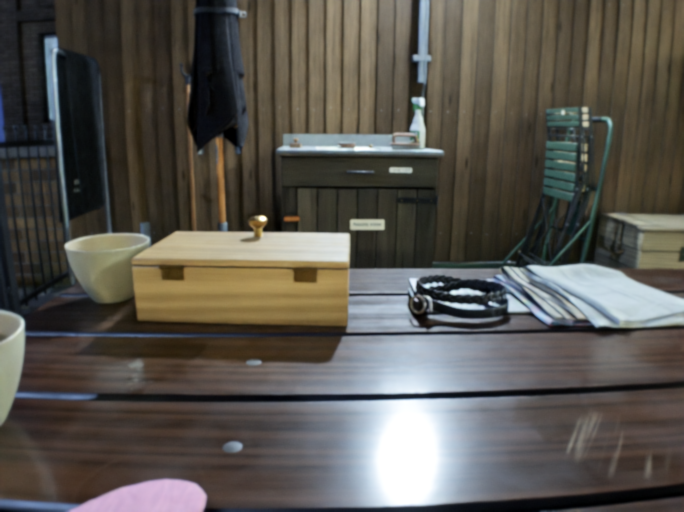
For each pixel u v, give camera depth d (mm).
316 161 2514
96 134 2722
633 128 3135
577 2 2912
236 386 414
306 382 423
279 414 374
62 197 2441
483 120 3081
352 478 304
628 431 348
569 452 327
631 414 370
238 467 312
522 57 2993
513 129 3103
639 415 369
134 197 3094
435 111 3054
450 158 3133
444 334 535
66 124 2518
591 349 489
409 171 2549
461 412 378
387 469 312
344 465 316
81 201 2711
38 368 432
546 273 653
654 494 286
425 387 417
